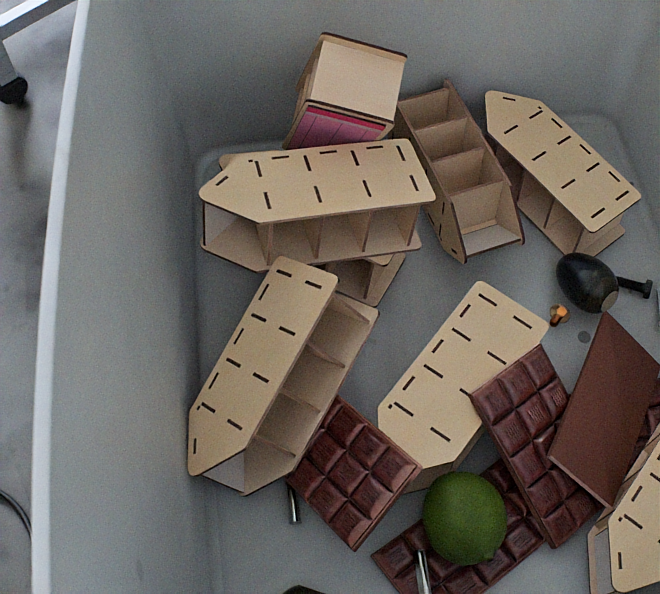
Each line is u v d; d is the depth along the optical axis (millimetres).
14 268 1394
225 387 594
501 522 552
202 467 572
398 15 683
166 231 626
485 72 750
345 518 559
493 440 588
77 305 392
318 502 578
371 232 659
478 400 583
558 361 678
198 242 744
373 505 551
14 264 1398
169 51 678
